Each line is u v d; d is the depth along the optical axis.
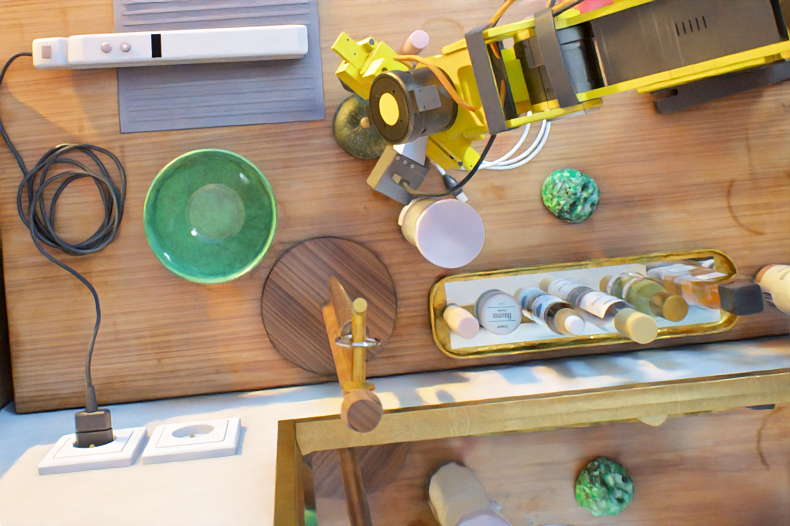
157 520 0.583
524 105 0.697
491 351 0.898
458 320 0.831
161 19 0.918
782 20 0.557
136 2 0.917
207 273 0.867
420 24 0.921
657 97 0.918
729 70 0.550
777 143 0.916
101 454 0.712
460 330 0.828
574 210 0.891
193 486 0.641
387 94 0.671
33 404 0.903
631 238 0.911
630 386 0.679
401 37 0.920
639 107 0.917
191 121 0.913
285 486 0.538
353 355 0.521
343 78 0.808
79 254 0.897
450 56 0.668
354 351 0.521
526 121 0.618
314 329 0.888
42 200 0.899
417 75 0.667
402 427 0.671
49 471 0.702
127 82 0.915
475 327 0.828
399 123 0.665
